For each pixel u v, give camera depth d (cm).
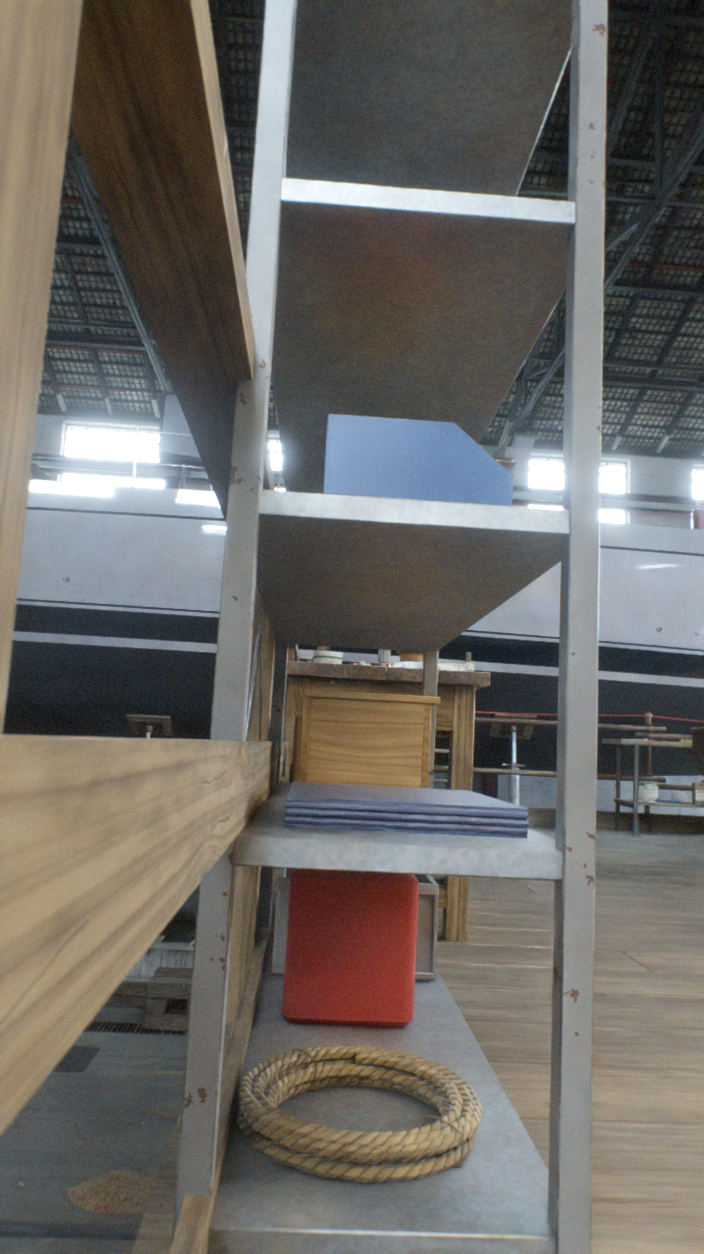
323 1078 118.0
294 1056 117.8
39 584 890.3
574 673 92.4
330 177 148.0
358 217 100.9
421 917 176.6
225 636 91.1
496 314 121.5
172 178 61.3
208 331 84.2
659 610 984.8
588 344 97.7
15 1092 22.3
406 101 129.6
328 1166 94.1
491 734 1016.2
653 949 270.6
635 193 1239.9
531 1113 142.2
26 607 894.3
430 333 128.1
